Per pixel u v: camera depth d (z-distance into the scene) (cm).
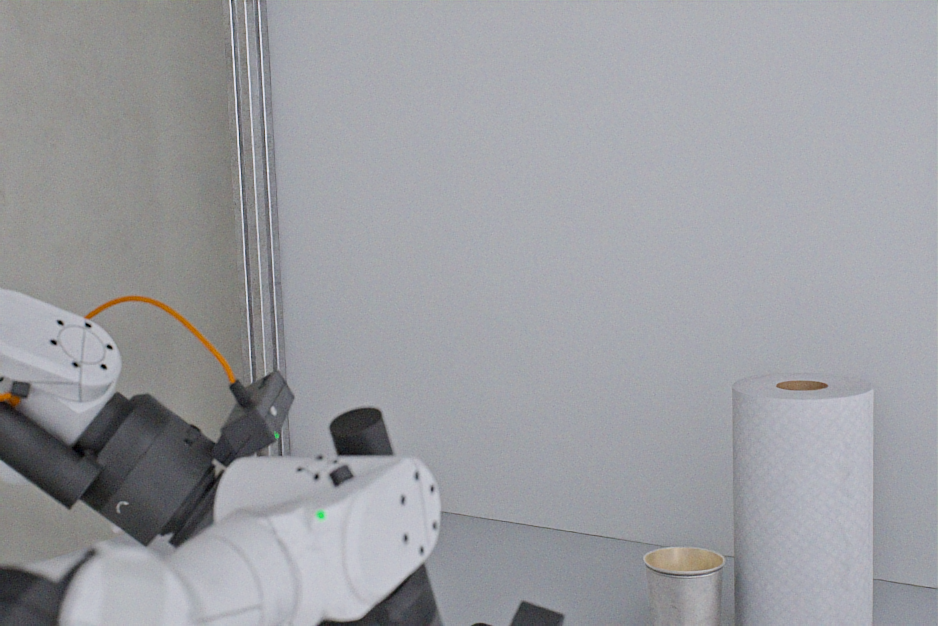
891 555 150.1
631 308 163.3
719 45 153.2
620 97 160.6
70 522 190.3
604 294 165.0
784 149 150.7
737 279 155.6
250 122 186.1
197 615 70.0
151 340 200.9
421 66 175.0
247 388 110.8
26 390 100.1
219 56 209.4
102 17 190.9
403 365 182.5
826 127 147.9
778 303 153.4
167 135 201.6
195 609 70.1
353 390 187.6
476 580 155.5
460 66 171.8
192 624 65.0
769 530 131.3
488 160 171.4
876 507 150.3
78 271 189.5
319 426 191.7
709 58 154.1
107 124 192.5
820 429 128.5
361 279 184.5
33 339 100.5
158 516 102.9
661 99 157.8
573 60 163.2
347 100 181.9
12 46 179.1
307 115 185.9
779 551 131.0
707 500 161.1
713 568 131.6
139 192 197.7
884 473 149.3
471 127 172.1
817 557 130.1
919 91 142.2
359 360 186.4
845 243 148.4
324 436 191.4
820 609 130.8
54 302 186.4
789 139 150.3
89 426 103.1
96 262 192.0
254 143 186.5
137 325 198.6
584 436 169.0
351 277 185.3
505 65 168.3
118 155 194.3
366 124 180.8
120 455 102.3
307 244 188.7
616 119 161.2
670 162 158.2
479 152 171.9
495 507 177.4
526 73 166.9
